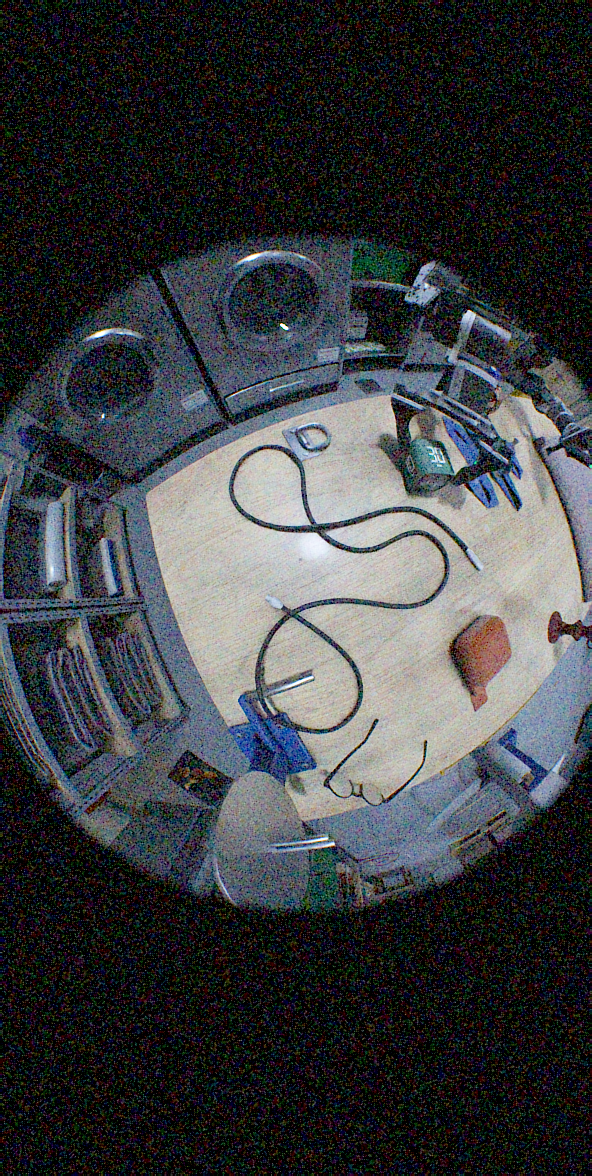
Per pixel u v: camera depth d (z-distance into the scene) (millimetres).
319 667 260
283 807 138
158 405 760
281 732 244
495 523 263
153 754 1096
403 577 264
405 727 248
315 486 277
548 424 273
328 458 279
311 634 264
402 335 876
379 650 259
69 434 503
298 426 274
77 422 471
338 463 278
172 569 277
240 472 282
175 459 1241
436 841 855
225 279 238
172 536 280
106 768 533
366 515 264
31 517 577
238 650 266
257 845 74
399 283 393
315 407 1226
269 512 276
